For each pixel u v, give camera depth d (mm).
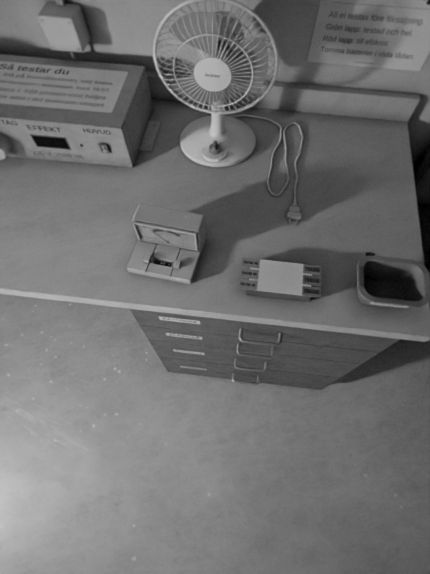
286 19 928
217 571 1355
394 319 839
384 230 947
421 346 1744
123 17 969
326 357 1104
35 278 874
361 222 957
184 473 1497
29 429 1562
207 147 1029
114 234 931
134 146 1013
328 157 1056
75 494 1458
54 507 1438
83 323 1775
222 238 929
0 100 942
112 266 891
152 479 1486
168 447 1539
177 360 1374
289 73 1057
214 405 1616
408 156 1062
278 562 1370
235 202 980
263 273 853
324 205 979
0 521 1415
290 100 1105
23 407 1601
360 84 1062
